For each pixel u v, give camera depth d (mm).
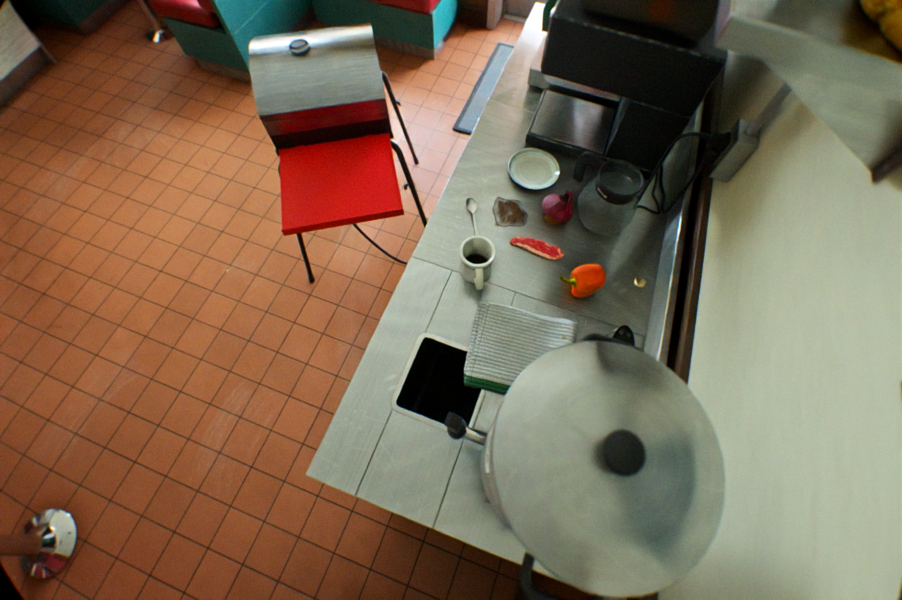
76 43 2747
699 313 839
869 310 429
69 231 2113
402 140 2443
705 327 793
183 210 2188
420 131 2478
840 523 380
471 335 978
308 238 2137
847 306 461
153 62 2678
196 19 2272
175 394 1781
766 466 504
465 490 844
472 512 828
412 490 841
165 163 2320
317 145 1430
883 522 338
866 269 451
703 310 826
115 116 2464
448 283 1044
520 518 396
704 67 867
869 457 374
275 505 1613
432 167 2362
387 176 1381
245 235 2133
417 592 1506
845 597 346
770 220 684
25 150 2336
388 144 1441
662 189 1186
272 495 1628
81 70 2632
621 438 390
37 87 2559
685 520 392
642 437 419
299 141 1411
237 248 2099
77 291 1971
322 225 1293
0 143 2356
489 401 923
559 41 933
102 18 2831
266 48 1322
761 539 471
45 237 2093
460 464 865
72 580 1478
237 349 1876
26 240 2083
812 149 628
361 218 1307
